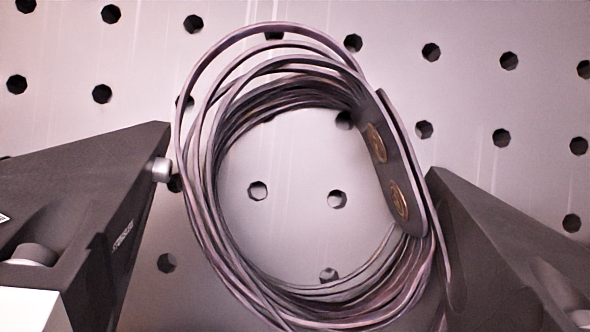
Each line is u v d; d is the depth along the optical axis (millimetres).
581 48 144
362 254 139
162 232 137
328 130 140
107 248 72
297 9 140
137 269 136
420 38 141
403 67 141
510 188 142
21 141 135
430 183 122
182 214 137
